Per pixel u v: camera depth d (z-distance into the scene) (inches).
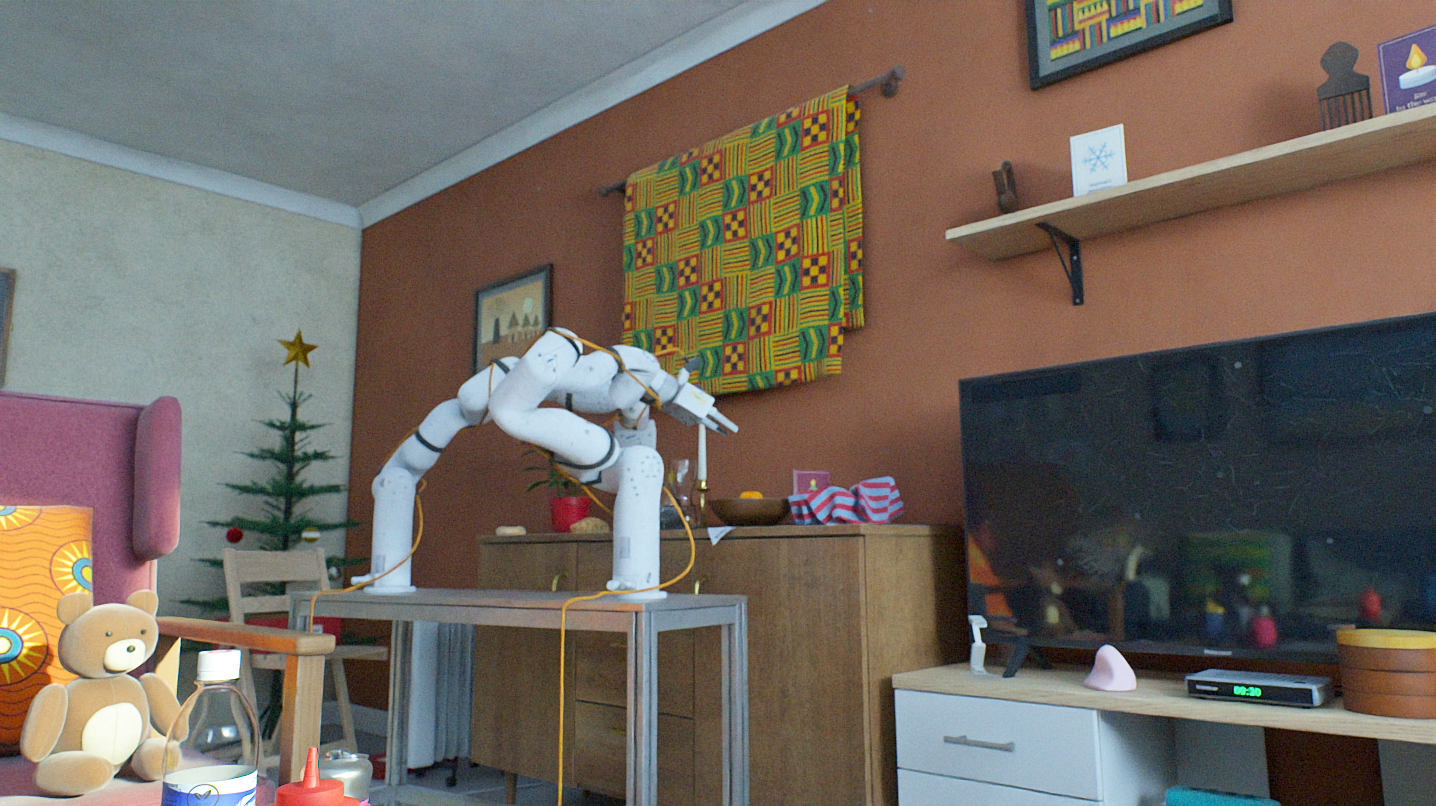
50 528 63.62
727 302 110.08
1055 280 86.52
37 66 128.10
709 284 112.09
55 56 125.58
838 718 76.41
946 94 96.66
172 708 52.34
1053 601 74.20
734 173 111.43
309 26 118.91
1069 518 74.06
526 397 73.22
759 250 107.46
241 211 167.72
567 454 75.15
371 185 170.01
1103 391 73.33
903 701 73.90
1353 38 72.36
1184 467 68.72
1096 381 73.79
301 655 54.01
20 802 46.50
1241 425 66.47
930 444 93.48
